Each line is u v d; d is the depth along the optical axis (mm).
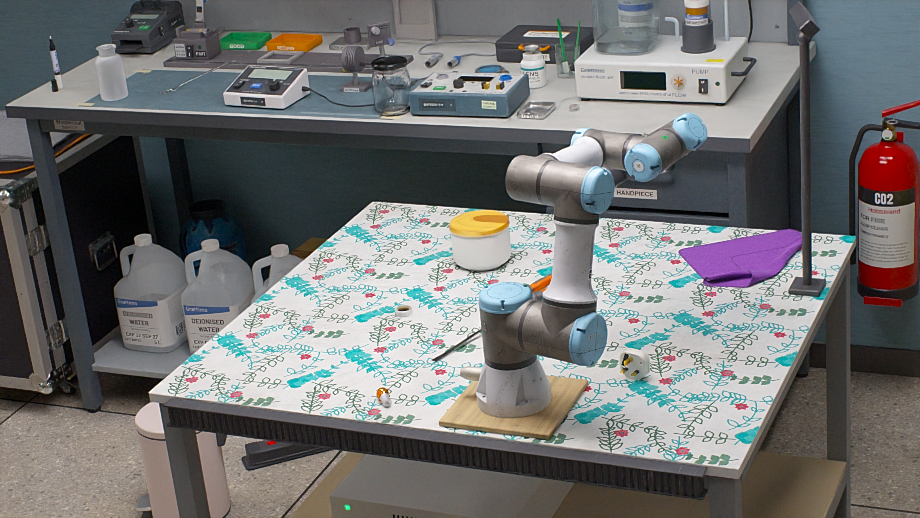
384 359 3111
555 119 3755
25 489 4270
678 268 3363
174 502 3973
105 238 4775
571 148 2854
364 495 3428
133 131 4190
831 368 3510
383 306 3327
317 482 4167
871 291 4157
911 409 4226
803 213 3151
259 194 4950
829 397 3539
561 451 2749
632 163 2849
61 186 4574
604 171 2695
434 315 3267
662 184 3715
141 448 3971
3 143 4713
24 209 4429
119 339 4713
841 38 4105
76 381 4723
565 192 2695
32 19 5010
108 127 4214
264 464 4262
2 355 4595
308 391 3022
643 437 2760
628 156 2848
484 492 3395
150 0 4627
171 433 3108
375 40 4201
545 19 4341
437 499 3387
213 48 4425
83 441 4477
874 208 4068
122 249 4604
